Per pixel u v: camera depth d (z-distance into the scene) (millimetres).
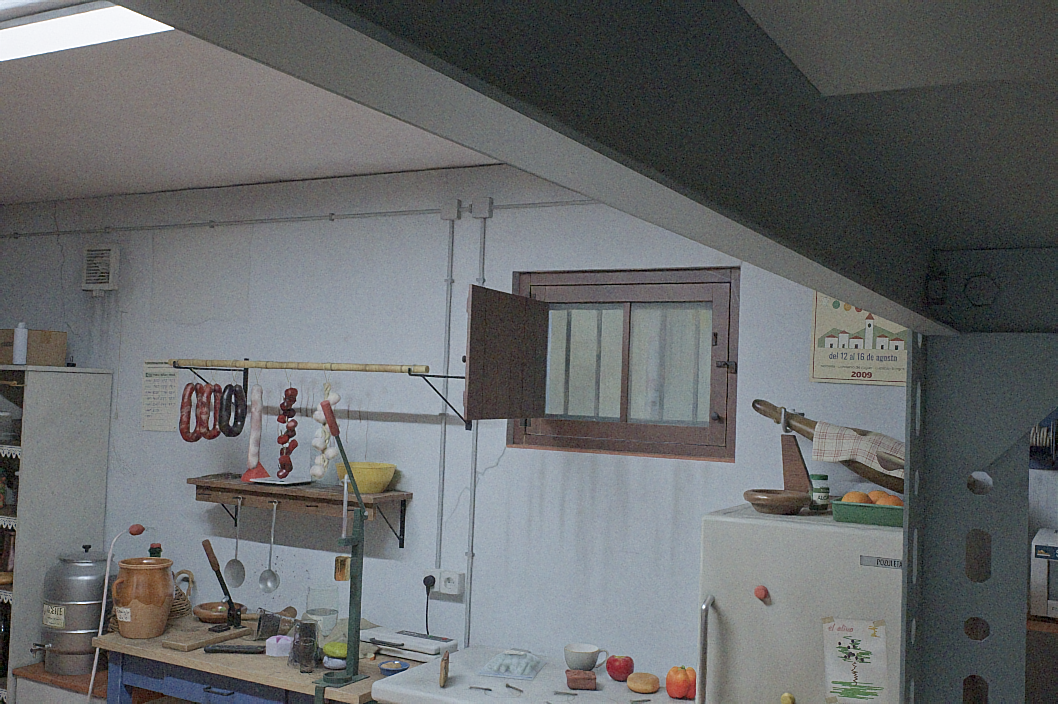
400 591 3741
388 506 3786
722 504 3193
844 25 117
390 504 3782
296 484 3808
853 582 2401
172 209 4398
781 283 3143
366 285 3888
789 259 180
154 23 2111
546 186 3546
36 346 4362
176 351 4342
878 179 259
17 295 4854
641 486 3322
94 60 2616
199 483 3917
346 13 70
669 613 3255
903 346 2961
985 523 364
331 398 3491
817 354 3075
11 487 4563
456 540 3640
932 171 248
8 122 3301
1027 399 356
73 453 4336
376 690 3009
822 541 2440
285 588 3995
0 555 4521
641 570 3307
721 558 2553
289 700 3231
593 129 129
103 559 4142
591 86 128
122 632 3606
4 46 2326
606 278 3470
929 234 340
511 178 3614
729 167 175
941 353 370
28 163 3951
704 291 3307
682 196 126
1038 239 342
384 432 3813
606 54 132
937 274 357
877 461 2722
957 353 368
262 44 75
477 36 105
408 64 78
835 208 242
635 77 140
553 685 3053
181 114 3124
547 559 3467
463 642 3604
